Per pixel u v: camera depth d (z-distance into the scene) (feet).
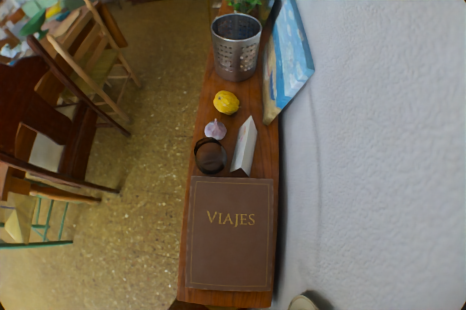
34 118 1.458
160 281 3.005
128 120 4.025
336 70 0.704
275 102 1.401
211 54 1.992
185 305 2.367
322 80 0.858
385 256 0.346
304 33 1.067
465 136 0.167
